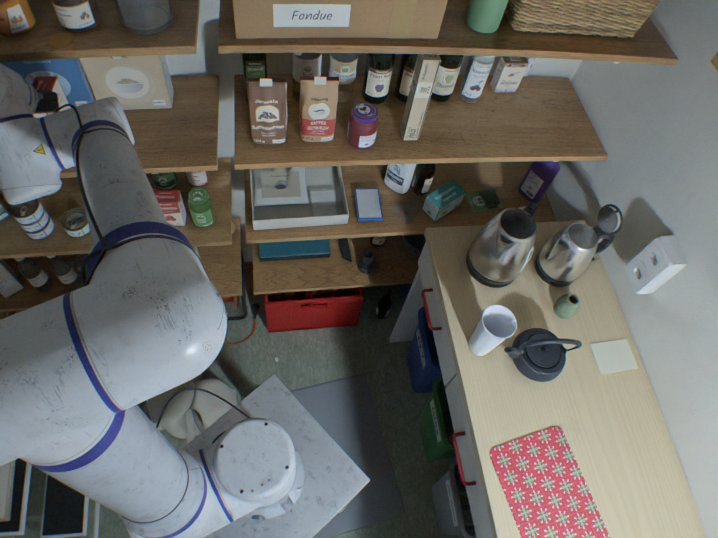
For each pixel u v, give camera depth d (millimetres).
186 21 1000
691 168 1186
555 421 1286
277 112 1226
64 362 444
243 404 1289
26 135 833
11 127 819
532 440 1252
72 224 1487
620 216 1305
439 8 999
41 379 436
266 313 2093
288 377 2176
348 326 2330
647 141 1330
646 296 1379
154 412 1937
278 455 971
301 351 2242
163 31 976
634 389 1357
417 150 1372
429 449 1980
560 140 1465
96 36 949
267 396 1307
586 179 1622
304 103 1221
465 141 1412
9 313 2021
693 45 1139
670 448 1283
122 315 467
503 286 1466
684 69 1176
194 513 856
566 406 1310
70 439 490
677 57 1194
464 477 1363
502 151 1411
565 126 1500
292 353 2233
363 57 1472
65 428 465
